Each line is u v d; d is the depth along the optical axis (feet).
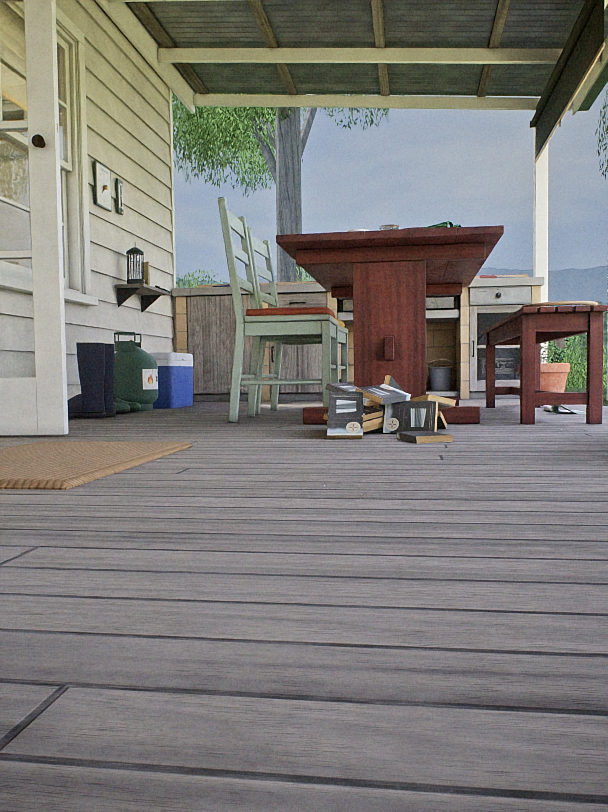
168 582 2.361
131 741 1.331
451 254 9.318
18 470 4.875
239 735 1.349
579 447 6.356
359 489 4.212
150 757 1.274
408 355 9.502
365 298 9.542
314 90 19.960
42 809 1.122
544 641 1.797
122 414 13.052
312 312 10.183
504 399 17.730
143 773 1.222
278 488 4.291
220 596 2.204
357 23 15.965
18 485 4.400
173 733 1.359
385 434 7.996
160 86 18.178
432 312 17.997
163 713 1.441
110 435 8.369
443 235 8.779
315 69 18.606
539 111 17.580
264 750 1.293
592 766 1.223
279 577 2.403
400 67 18.085
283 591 2.246
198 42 17.468
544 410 12.477
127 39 16.124
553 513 3.419
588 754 1.262
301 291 18.291
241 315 10.228
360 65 18.185
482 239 9.061
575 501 3.725
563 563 2.526
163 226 18.325
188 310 18.854
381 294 9.508
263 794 1.156
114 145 15.324
